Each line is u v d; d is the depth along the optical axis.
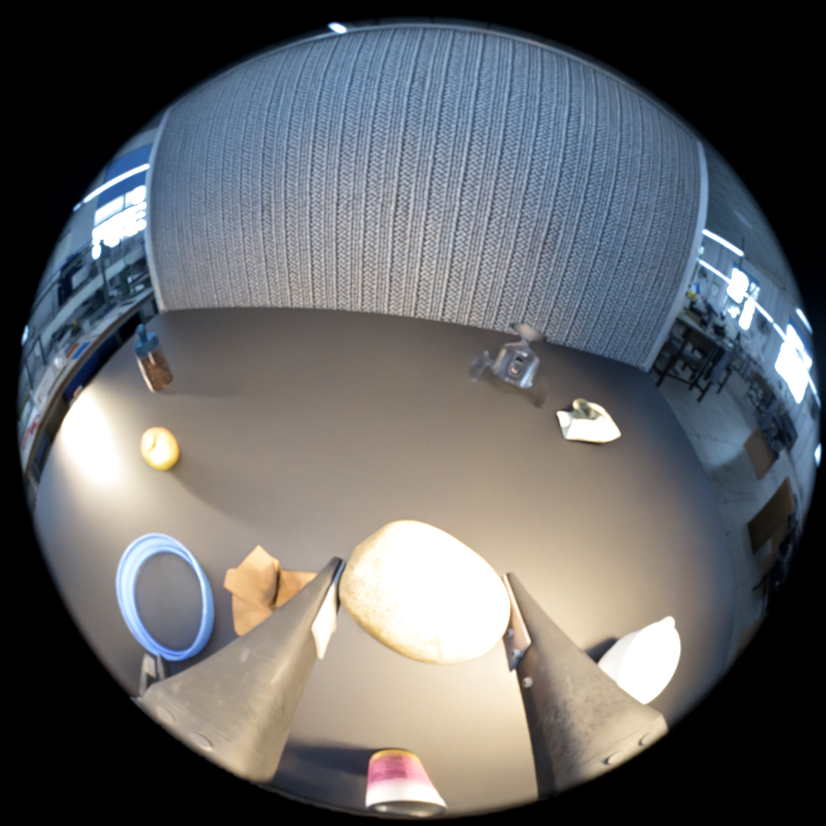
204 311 0.764
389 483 0.410
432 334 0.725
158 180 0.391
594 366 0.730
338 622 0.265
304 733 0.147
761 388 2.433
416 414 0.514
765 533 0.801
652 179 0.366
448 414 0.523
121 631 0.131
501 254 0.636
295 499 0.371
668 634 0.178
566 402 0.590
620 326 0.710
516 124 0.381
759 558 0.817
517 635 0.058
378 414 0.504
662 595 0.280
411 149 0.466
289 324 0.708
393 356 0.635
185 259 0.649
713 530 0.354
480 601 0.058
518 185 0.502
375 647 0.249
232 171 0.466
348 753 0.135
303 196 0.553
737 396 3.033
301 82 0.276
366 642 0.252
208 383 0.516
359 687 0.210
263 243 0.642
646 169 0.351
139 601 0.192
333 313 0.767
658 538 0.358
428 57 0.236
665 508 0.402
